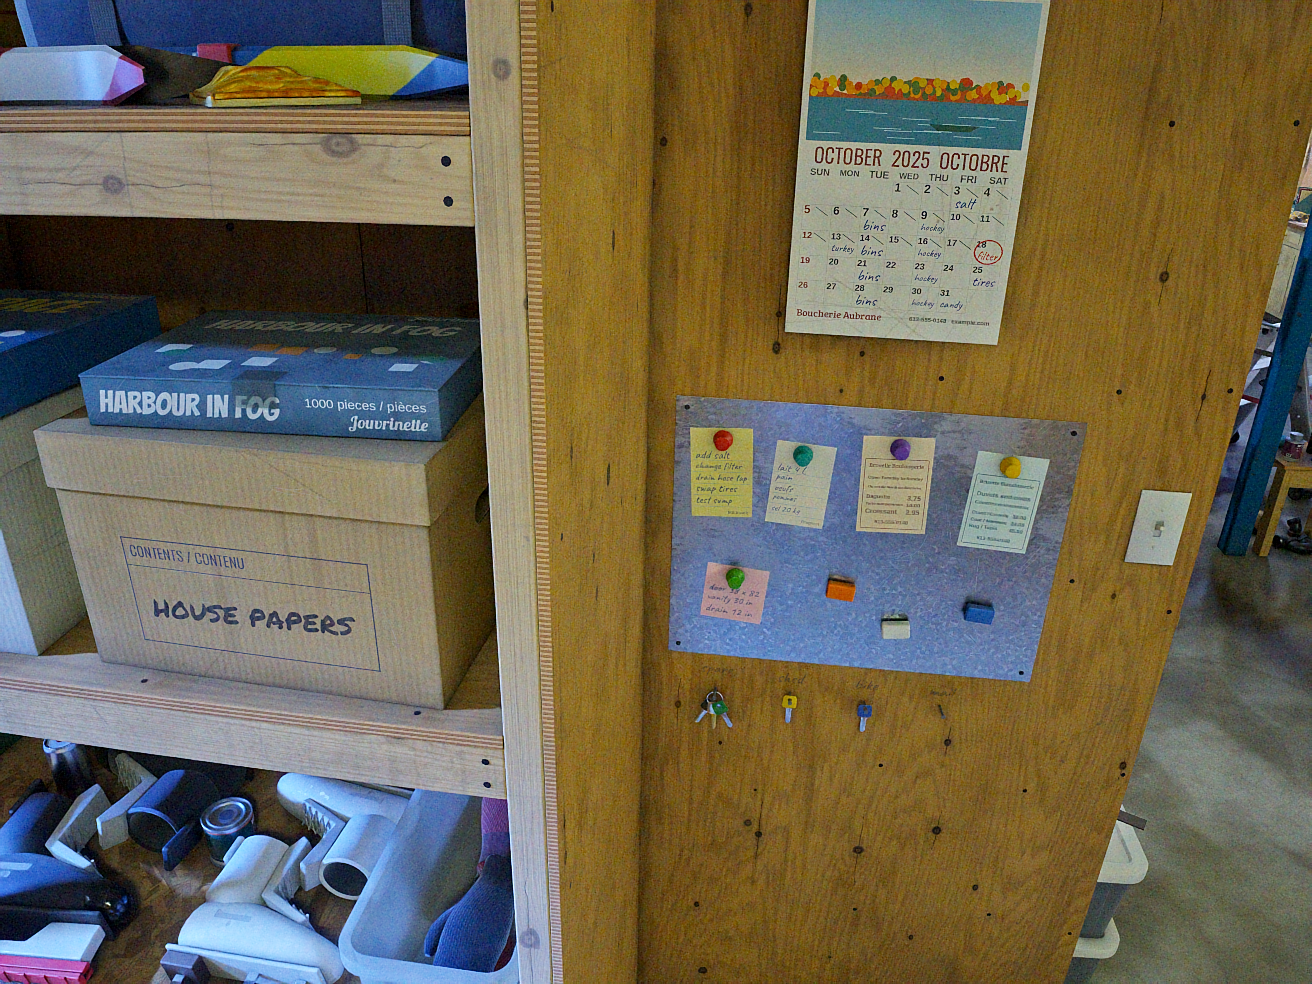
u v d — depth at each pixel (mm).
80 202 718
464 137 663
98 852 1444
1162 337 1230
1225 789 2590
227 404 844
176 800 1435
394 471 805
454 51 933
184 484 847
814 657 1500
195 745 939
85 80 737
